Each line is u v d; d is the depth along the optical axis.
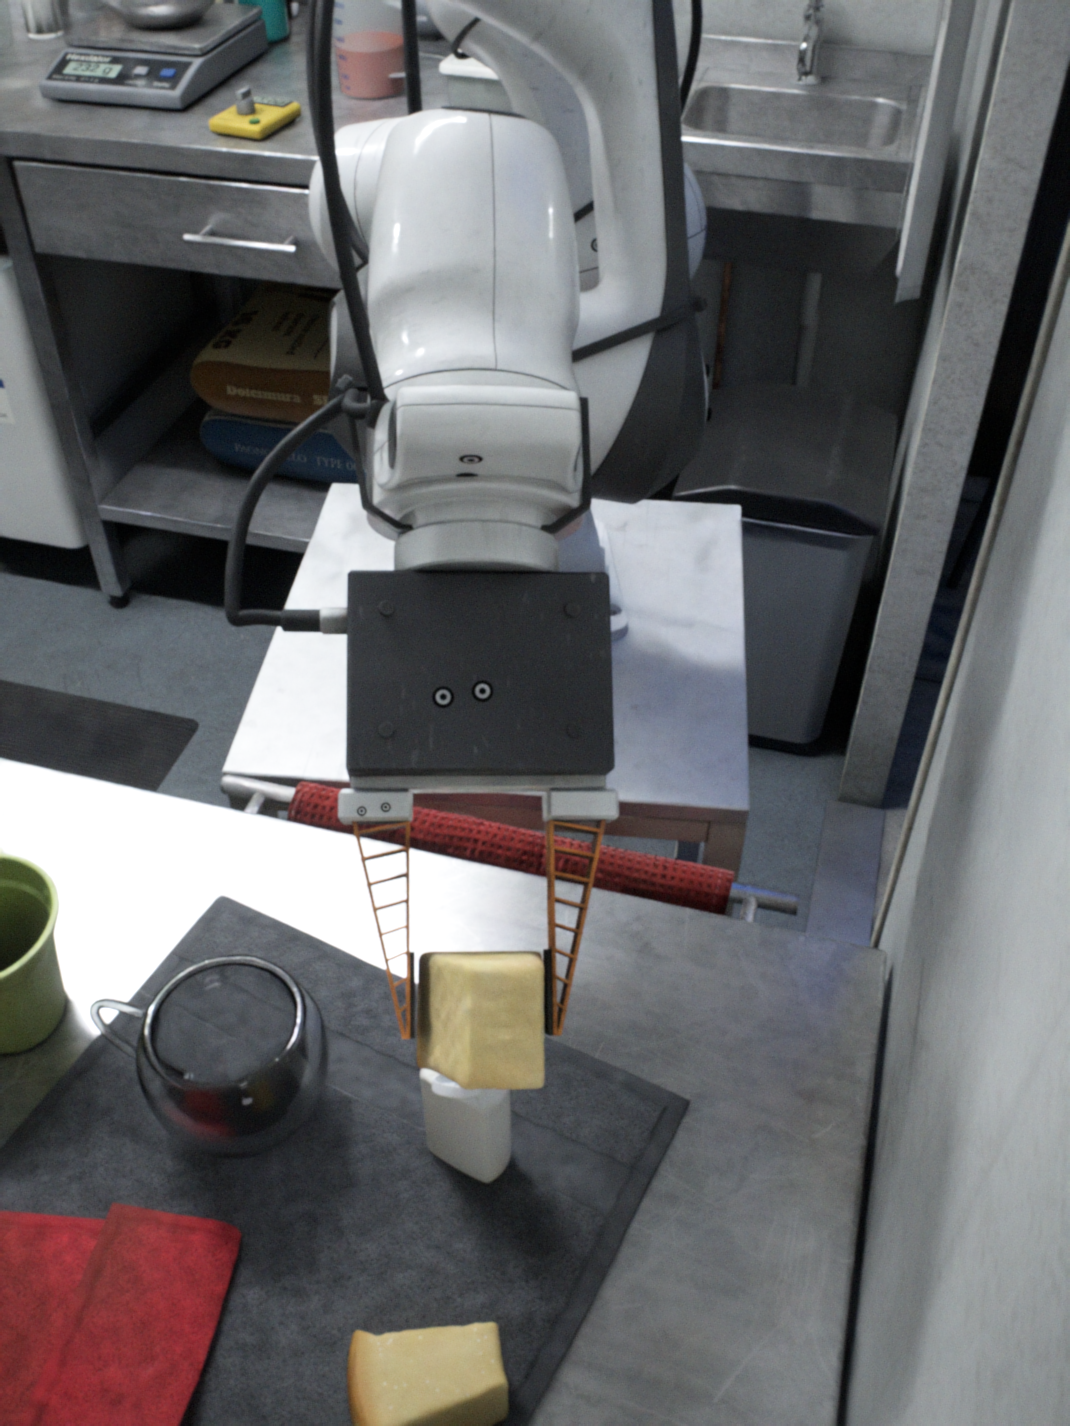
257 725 0.975
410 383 0.500
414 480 0.489
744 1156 0.684
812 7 2.015
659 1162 0.678
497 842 0.866
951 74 1.443
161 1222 0.645
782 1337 0.616
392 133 0.539
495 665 0.499
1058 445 0.521
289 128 1.810
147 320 2.461
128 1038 0.732
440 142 0.516
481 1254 0.641
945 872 0.623
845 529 1.825
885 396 2.479
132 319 2.411
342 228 0.468
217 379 2.205
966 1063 0.463
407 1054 0.725
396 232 0.516
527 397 0.448
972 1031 0.464
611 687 0.503
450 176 0.510
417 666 0.496
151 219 1.858
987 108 1.502
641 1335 0.617
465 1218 0.655
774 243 2.063
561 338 0.523
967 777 0.609
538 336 0.511
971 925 0.513
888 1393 0.488
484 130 0.516
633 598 1.086
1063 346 0.556
